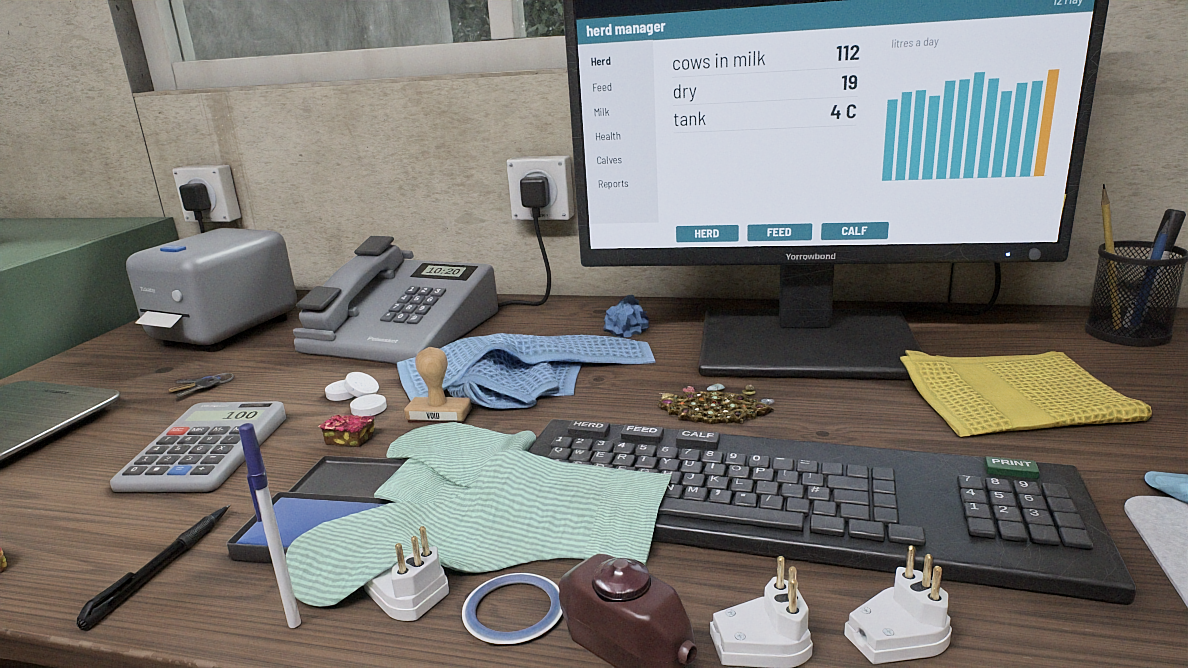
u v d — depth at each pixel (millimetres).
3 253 1093
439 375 765
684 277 1095
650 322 1014
